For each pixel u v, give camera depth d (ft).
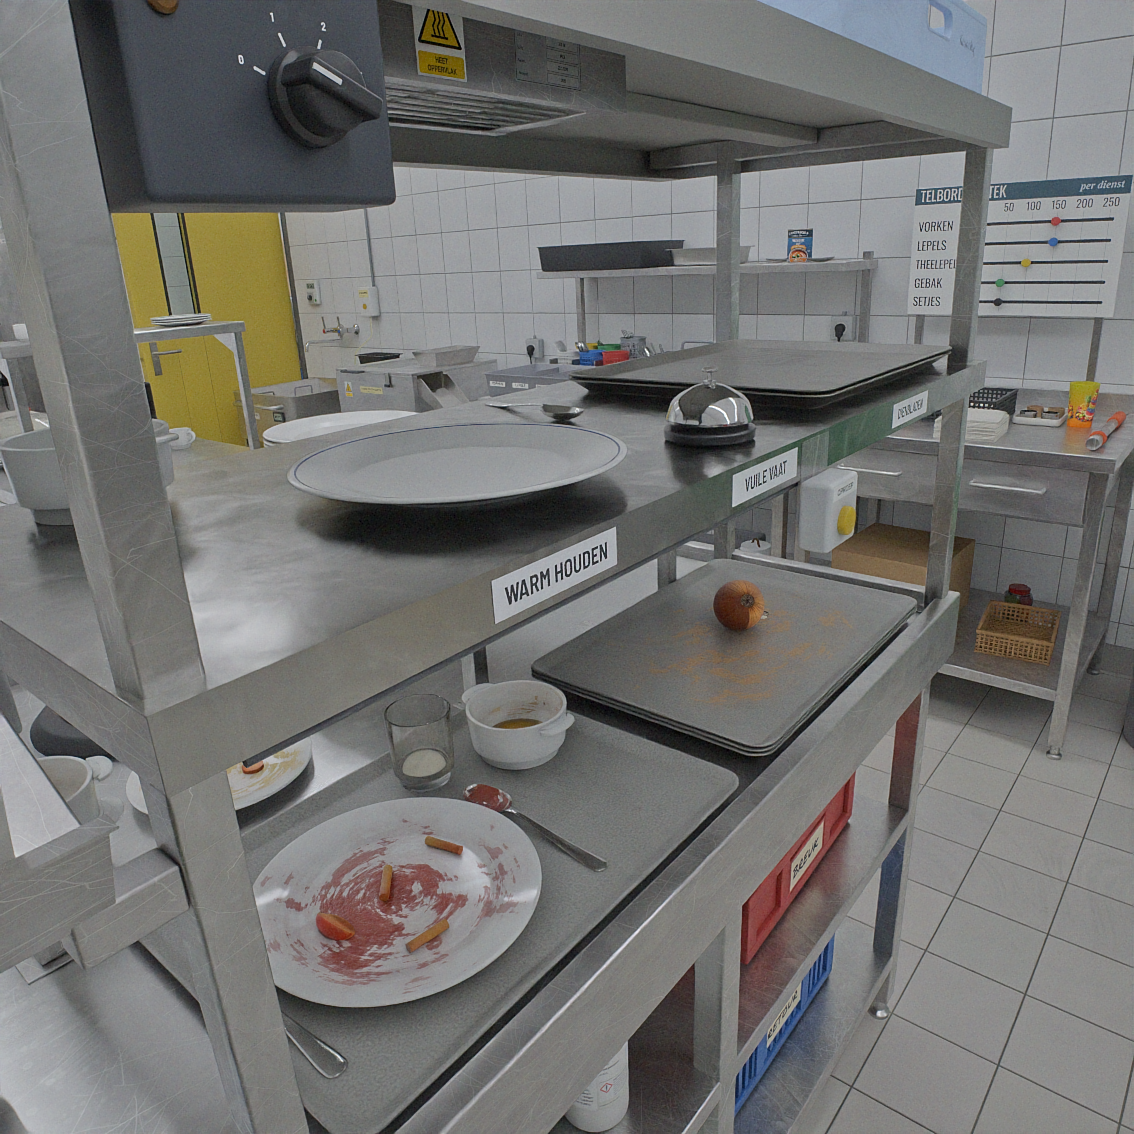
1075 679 7.679
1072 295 8.317
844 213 9.927
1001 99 8.579
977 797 7.477
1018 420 8.289
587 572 1.827
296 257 16.898
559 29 1.497
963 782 7.697
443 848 2.730
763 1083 4.396
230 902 1.331
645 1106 3.182
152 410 9.457
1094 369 8.413
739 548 10.852
